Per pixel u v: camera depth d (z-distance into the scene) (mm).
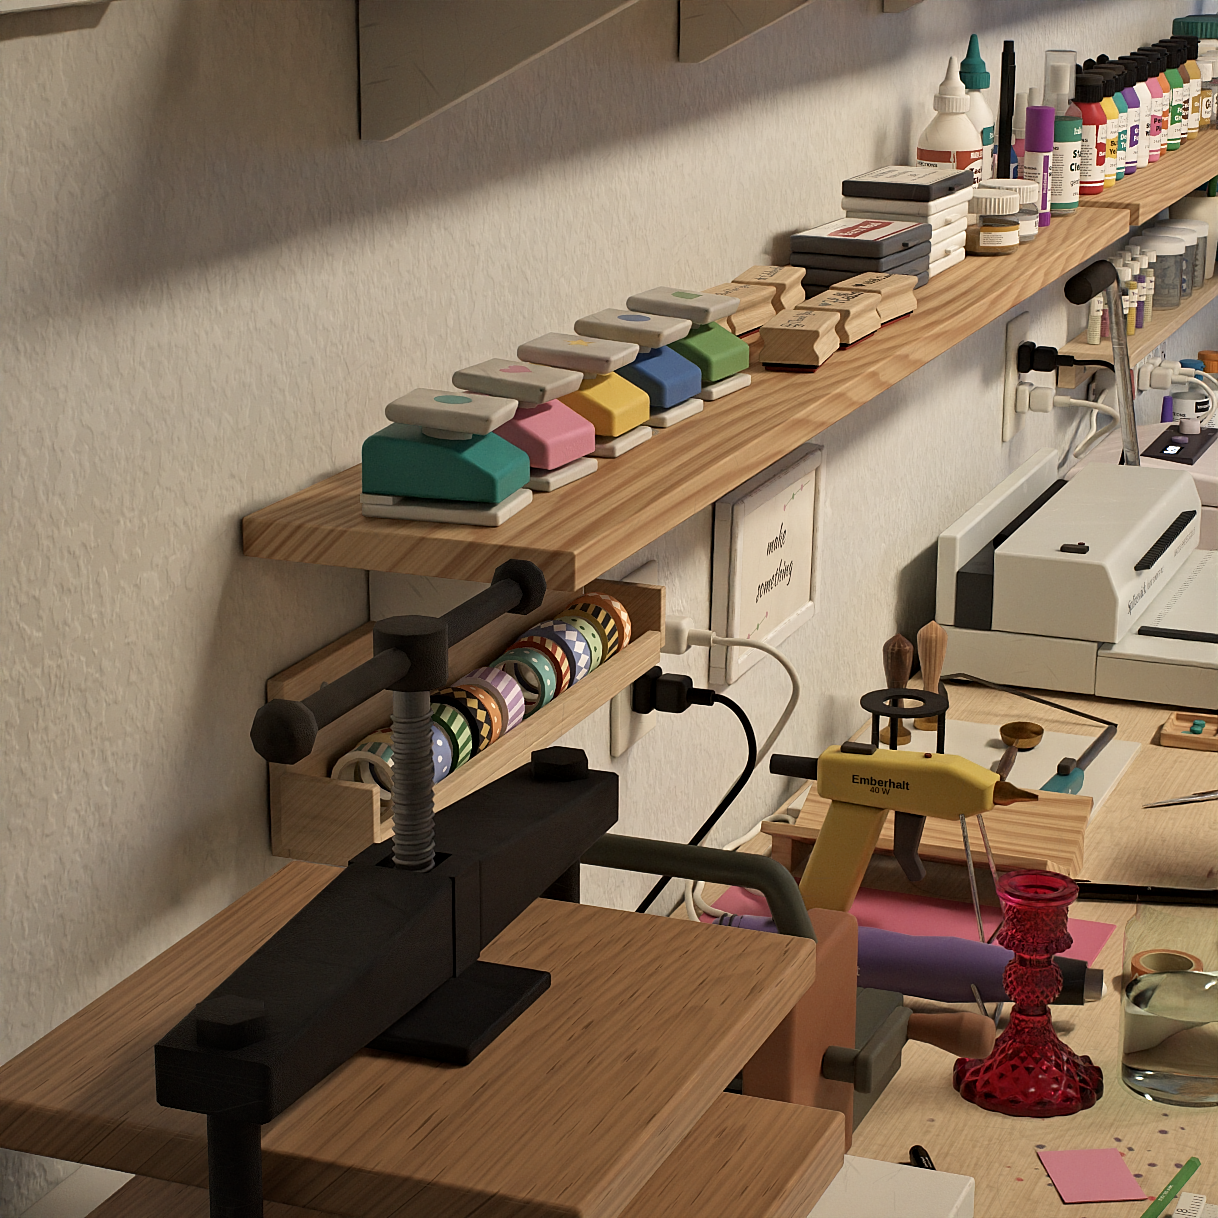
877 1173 1261
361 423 1479
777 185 2057
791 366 1705
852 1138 1642
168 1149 1020
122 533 1271
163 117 1266
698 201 1909
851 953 1563
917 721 2325
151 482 1289
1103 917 1963
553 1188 978
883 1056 1538
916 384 2455
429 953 1071
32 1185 1258
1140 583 2469
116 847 1294
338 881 1085
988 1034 1562
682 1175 1185
